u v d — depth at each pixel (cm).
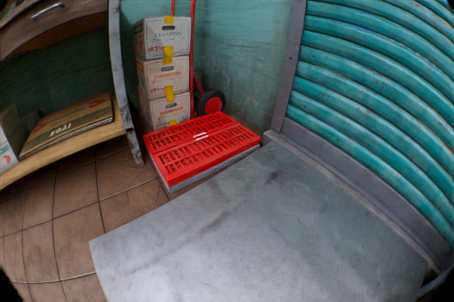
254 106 103.8
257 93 97.9
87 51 69.6
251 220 48.9
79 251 31.2
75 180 55.8
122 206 52.3
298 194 55.6
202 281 33.1
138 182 63.5
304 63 62.5
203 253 40.2
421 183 28.0
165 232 44.7
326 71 55.7
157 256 37.9
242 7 79.9
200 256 39.4
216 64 120.5
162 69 76.8
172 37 69.0
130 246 39.0
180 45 74.2
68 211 42.0
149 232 44.0
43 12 11.7
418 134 28.6
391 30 25.5
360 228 40.2
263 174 63.7
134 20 79.9
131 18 77.7
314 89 62.8
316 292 27.1
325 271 31.8
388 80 35.2
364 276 25.5
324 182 58.8
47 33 21.3
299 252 38.7
